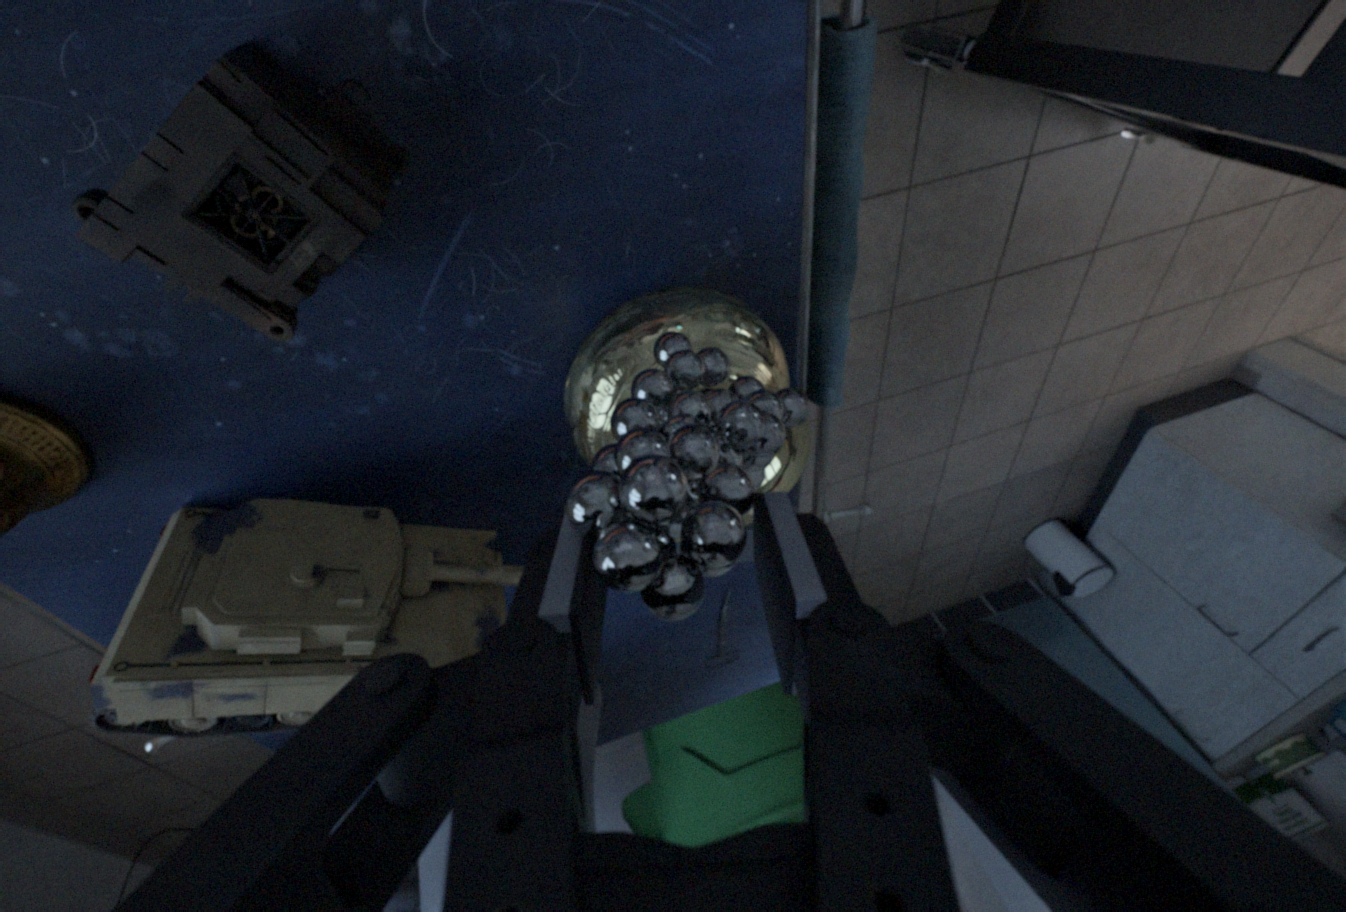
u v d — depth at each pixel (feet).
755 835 0.206
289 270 0.906
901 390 5.444
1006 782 0.274
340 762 0.237
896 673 0.257
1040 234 4.730
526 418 1.416
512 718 0.250
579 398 1.110
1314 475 5.767
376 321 1.165
